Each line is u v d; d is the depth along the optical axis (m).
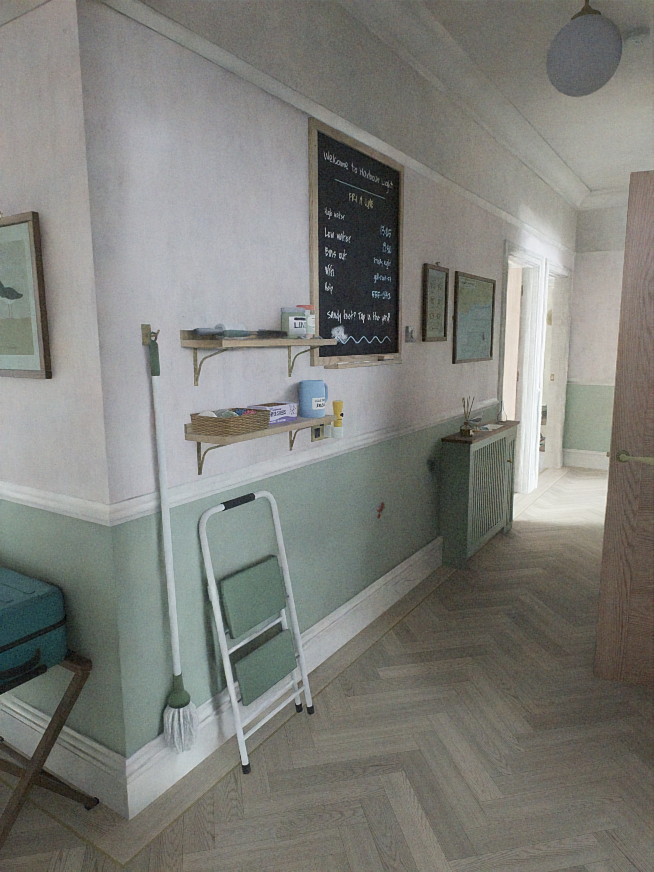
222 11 1.870
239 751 2.111
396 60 2.820
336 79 2.421
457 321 3.689
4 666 1.587
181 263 1.818
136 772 1.818
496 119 3.900
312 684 2.517
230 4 1.896
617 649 2.497
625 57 3.198
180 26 1.709
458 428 3.932
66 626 1.881
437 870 1.636
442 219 3.425
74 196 1.569
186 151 1.797
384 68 2.733
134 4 1.583
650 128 4.293
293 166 2.235
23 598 1.664
